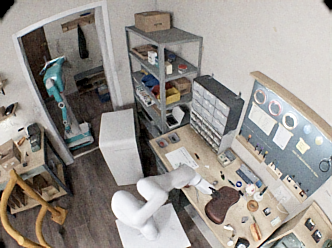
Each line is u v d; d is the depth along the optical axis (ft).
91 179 7.791
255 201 3.904
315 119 2.257
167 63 4.785
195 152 5.202
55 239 5.476
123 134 5.844
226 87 4.455
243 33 3.225
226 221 3.716
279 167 3.607
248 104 3.933
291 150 3.154
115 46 6.103
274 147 3.602
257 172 4.484
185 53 5.501
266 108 3.472
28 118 5.709
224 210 3.651
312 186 2.760
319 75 2.084
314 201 2.718
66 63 11.414
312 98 2.387
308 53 2.113
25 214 5.998
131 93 7.889
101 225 6.251
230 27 3.452
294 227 2.511
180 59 5.599
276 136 3.454
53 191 6.454
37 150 5.339
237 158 4.998
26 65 4.531
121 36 5.954
